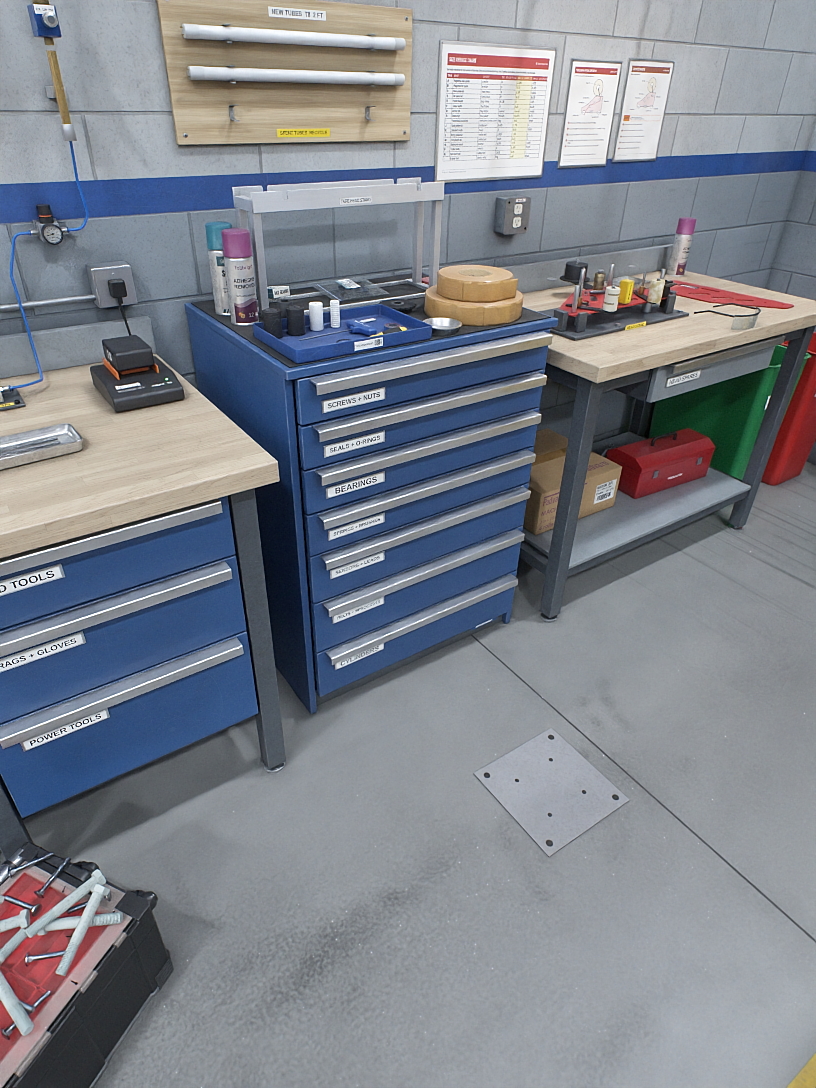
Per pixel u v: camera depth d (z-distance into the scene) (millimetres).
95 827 1629
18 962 1162
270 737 1692
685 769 1802
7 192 1468
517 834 1634
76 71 1437
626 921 1467
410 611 1932
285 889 1512
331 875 1540
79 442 1271
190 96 1563
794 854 1605
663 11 2191
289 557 1682
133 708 1402
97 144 1518
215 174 1681
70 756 1370
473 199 2126
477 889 1520
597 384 1834
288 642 1904
